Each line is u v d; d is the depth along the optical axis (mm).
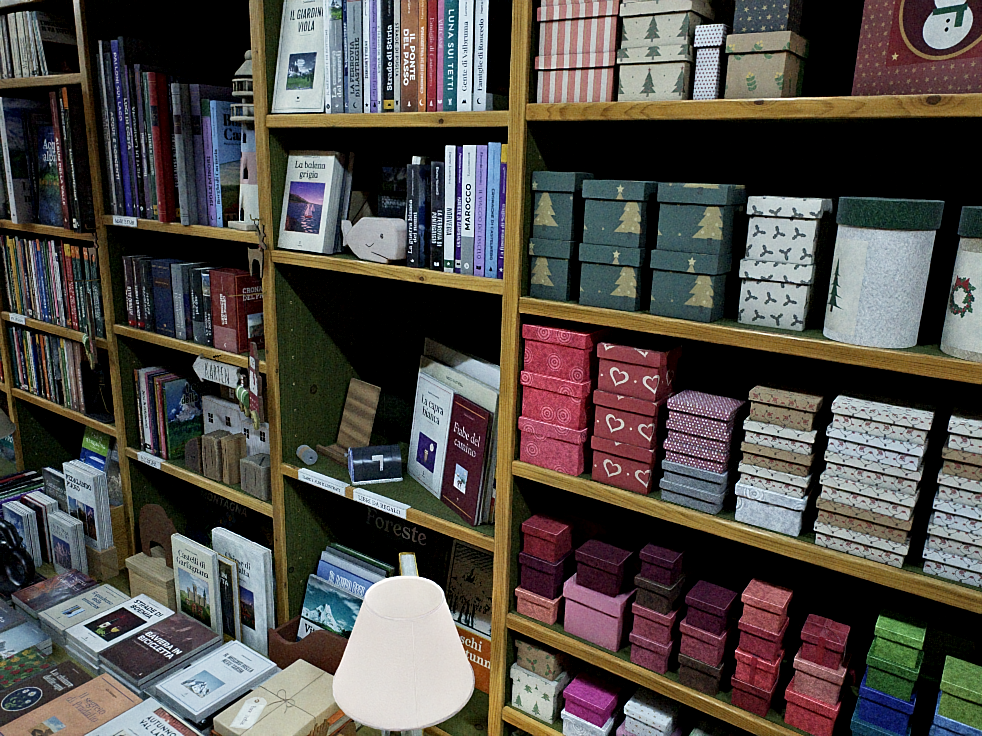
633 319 1187
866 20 1033
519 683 1498
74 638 1832
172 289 1925
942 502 1002
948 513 1004
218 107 1708
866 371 1275
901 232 966
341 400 1908
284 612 1872
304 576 1906
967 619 1196
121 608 1950
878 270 984
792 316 1096
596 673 1537
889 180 1202
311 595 1852
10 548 2094
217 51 2059
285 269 1693
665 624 1274
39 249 2286
